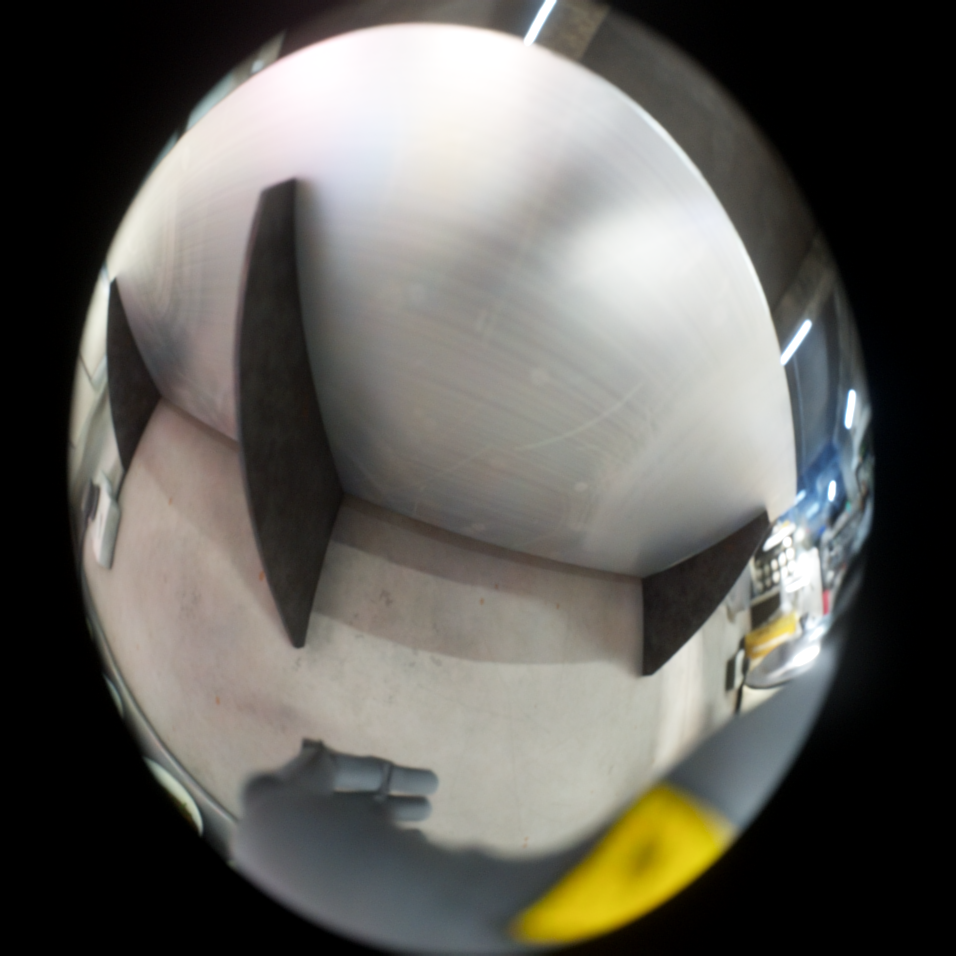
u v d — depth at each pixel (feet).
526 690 0.625
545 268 0.202
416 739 0.474
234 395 0.180
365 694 0.492
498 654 0.658
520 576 0.793
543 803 0.425
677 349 0.214
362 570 0.641
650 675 0.690
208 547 0.442
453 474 0.517
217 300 0.214
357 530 0.683
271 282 0.173
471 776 0.452
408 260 0.215
